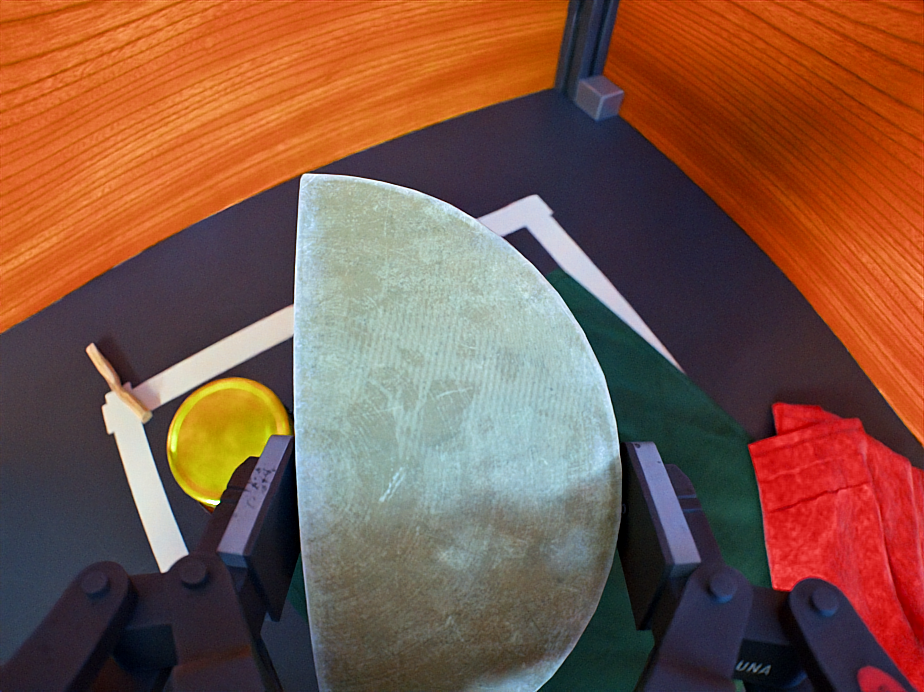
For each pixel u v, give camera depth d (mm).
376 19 404
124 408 373
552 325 113
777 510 340
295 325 107
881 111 306
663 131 530
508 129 548
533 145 537
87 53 283
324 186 114
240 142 431
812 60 333
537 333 112
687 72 456
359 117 487
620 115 575
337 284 110
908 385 379
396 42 436
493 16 464
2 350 391
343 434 103
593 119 568
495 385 109
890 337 380
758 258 479
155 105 348
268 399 247
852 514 324
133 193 398
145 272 439
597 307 438
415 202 116
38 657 59
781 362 422
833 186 374
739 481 367
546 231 477
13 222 336
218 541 89
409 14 416
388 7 399
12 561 304
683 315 440
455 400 107
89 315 414
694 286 456
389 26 417
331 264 110
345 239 112
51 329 405
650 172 528
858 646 61
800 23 325
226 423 240
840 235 390
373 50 430
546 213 488
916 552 317
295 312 108
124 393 370
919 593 301
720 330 435
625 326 430
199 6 306
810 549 313
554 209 492
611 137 553
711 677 57
